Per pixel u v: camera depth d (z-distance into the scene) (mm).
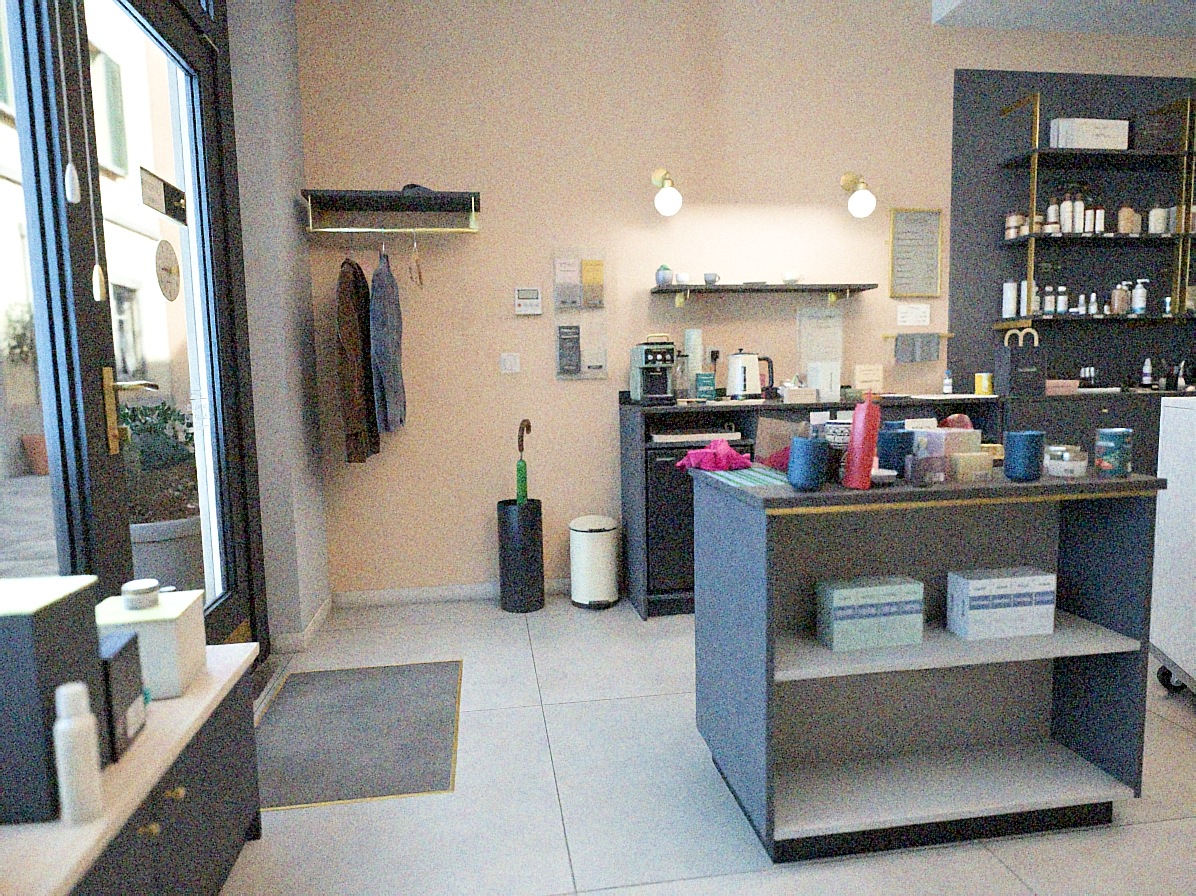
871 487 1597
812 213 3668
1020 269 3838
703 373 3416
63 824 1036
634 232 3549
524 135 3433
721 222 3606
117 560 1792
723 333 3660
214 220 2543
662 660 2802
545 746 2176
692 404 3357
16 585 1119
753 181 3610
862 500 1529
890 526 1835
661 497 3200
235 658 1639
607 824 1795
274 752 2166
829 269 3708
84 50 1726
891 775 1794
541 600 3436
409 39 3321
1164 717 2271
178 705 1408
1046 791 1713
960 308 3810
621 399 3599
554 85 3431
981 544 1877
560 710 2405
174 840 1296
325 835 1775
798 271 3549
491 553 3595
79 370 1629
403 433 3480
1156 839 1695
